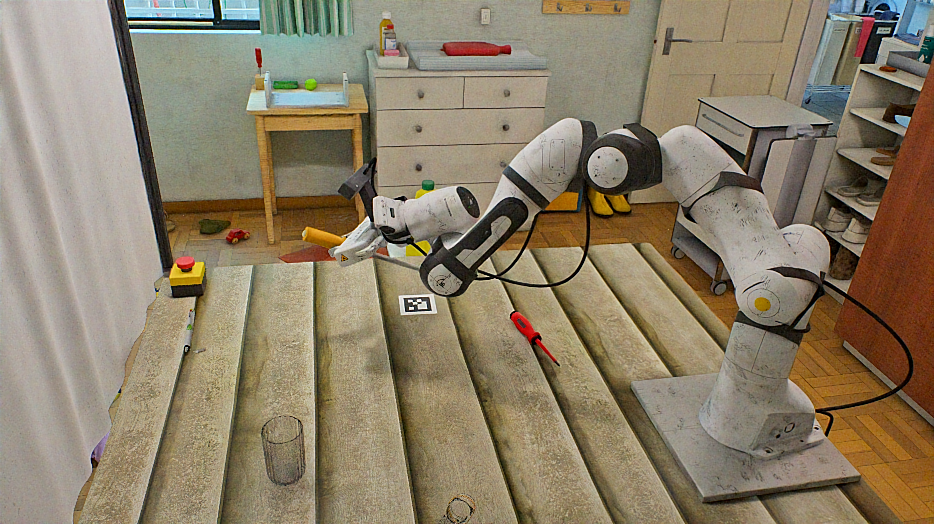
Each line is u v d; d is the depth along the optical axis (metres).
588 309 1.662
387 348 1.488
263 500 1.118
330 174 4.044
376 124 3.478
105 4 1.392
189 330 1.486
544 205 1.278
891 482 2.404
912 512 2.291
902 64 3.075
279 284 1.693
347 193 1.337
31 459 0.927
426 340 1.520
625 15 3.946
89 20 1.290
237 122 3.788
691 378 1.422
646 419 1.330
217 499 1.115
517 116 3.592
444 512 1.114
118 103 1.464
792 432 1.262
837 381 2.887
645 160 1.124
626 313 1.654
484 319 1.603
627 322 1.621
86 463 1.132
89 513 1.080
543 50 3.946
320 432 1.258
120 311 1.388
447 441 1.253
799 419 1.249
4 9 0.949
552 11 3.831
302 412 1.302
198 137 3.784
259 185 3.987
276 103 3.359
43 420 0.987
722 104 3.283
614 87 4.147
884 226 2.756
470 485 1.166
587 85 4.105
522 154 1.266
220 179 3.923
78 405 1.139
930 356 2.580
